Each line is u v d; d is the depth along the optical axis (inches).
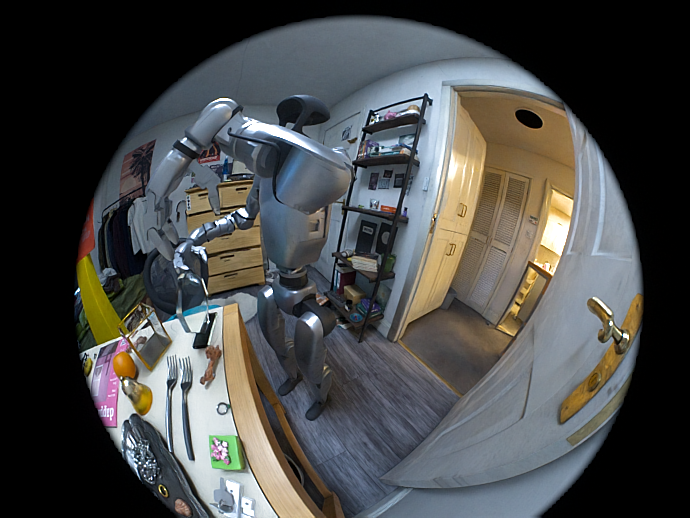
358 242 56.03
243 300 58.40
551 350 7.71
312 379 22.41
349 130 44.68
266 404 30.60
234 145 4.07
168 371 6.55
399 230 42.35
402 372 44.73
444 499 7.73
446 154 25.10
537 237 44.16
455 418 23.11
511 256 57.89
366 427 30.41
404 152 26.94
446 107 17.80
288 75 18.36
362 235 53.84
